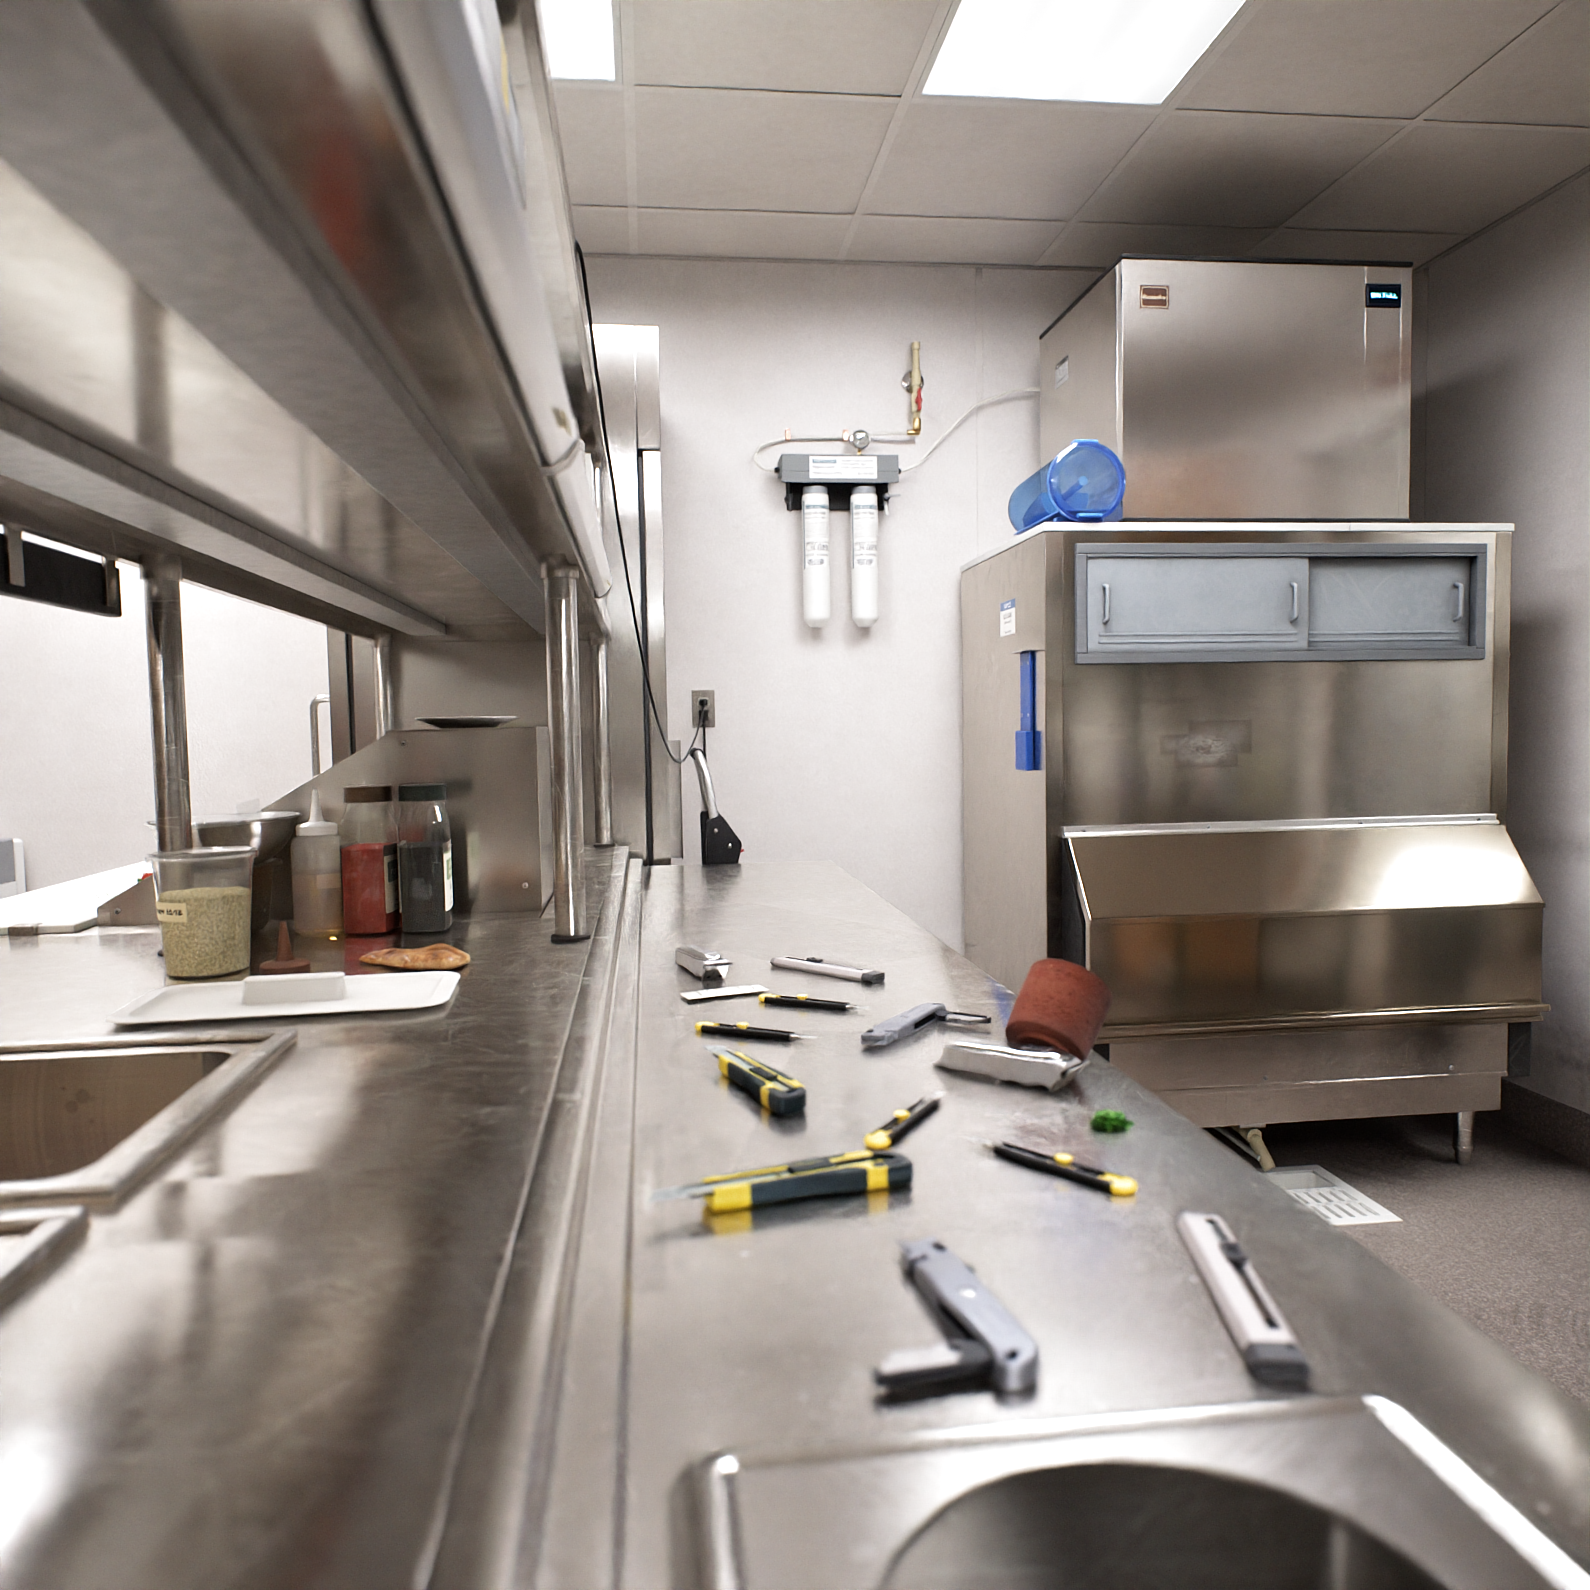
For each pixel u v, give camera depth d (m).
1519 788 3.364
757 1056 1.195
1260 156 2.957
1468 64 2.556
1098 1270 0.717
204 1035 1.075
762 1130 0.977
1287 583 2.938
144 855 3.454
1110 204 3.217
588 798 2.913
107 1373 0.528
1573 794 3.168
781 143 2.846
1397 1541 0.465
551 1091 0.928
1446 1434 0.548
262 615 3.452
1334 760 2.988
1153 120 2.770
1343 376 2.992
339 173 0.537
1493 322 3.418
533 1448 0.470
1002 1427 0.539
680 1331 0.654
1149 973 2.770
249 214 0.529
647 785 2.942
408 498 1.169
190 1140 0.830
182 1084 1.052
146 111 0.437
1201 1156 0.901
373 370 0.769
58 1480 0.452
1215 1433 0.537
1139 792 2.932
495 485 1.227
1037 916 2.991
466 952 1.516
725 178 3.022
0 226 0.586
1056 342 3.380
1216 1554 0.545
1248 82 2.612
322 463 1.112
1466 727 3.025
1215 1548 0.545
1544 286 3.223
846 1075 1.125
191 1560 0.407
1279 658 2.942
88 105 0.432
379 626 2.808
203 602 3.431
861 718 3.679
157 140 0.458
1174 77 2.583
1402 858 2.920
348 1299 0.593
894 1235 0.772
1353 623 2.986
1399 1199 2.939
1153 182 3.090
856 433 3.566
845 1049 1.215
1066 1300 0.681
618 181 3.031
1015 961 3.182
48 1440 0.478
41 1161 1.042
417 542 1.586
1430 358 3.694
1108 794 2.923
